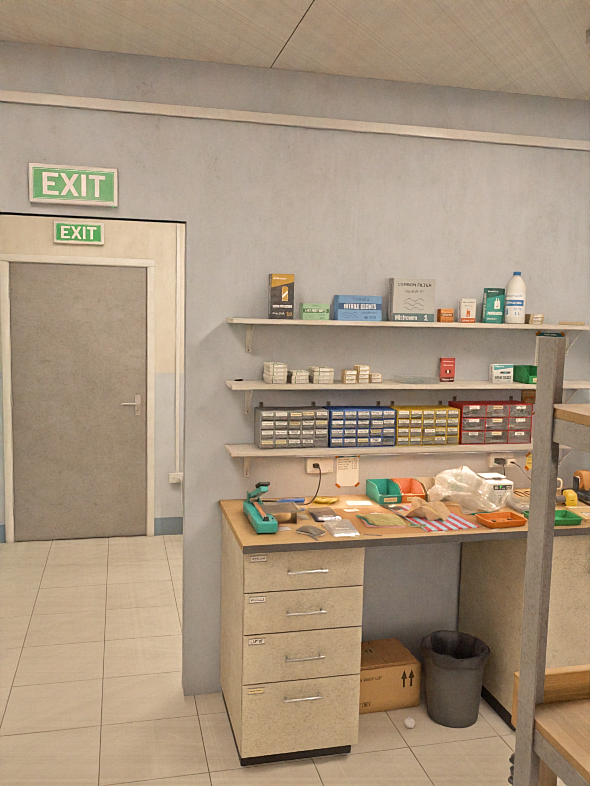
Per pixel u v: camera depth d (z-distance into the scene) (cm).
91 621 409.5
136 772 278.2
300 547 269.5
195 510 325.0
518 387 333.4
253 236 317.5
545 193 347.6
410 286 322.8
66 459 542.9
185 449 320.9
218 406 322.2
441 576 357.4
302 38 276.6
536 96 341.1
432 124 330.8
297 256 323.0
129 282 539.4
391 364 339.0
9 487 534.2
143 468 557.0
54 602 434.4
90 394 541.8
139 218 305.6
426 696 338.1
